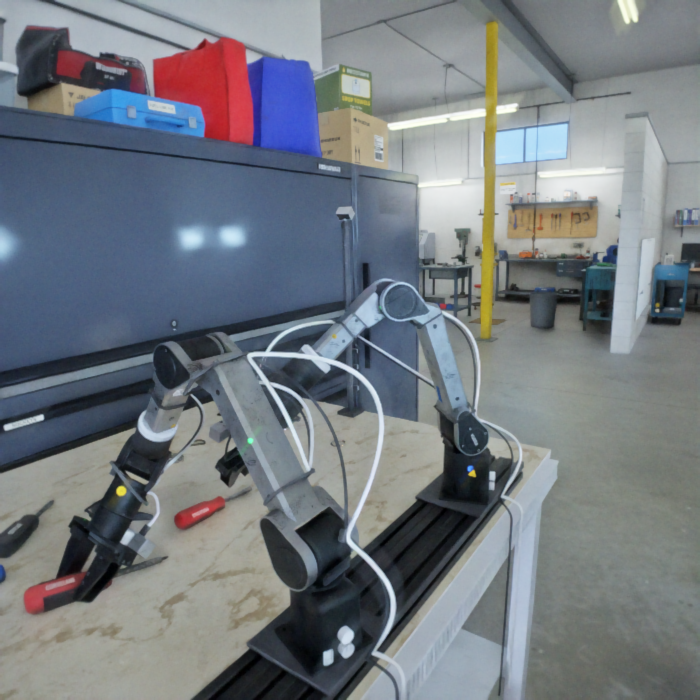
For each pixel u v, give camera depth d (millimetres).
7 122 1171
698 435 3395
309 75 2073
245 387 613
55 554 859
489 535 894
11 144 1187
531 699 1487
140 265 1514
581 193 9926
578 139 9761
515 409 4047
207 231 1708
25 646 652
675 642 1666
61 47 1611
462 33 7185
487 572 817
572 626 1771
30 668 616
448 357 865
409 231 2876
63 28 1656
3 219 1192
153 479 793
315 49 3239
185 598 748
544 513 2521
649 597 1891
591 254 10041
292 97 2051
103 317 1434
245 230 1850
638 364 5286
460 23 6831
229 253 1799
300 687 544
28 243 1246
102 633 678
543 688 1523
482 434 889
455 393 882
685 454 3113
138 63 1867
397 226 2759
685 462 3004
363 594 701
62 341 1343
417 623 688
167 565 827
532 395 4383
